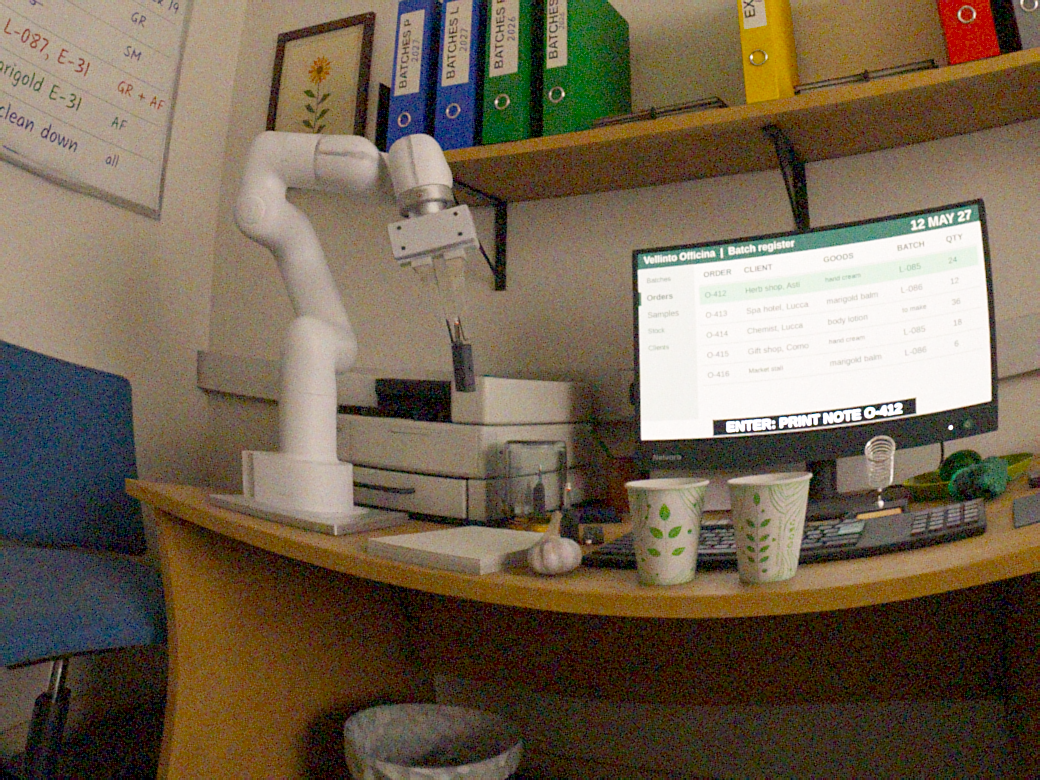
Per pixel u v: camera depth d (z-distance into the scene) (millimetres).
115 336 1597
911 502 922
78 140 1647
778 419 1081
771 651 989
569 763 1054
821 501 988
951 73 1133
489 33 1502
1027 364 1115
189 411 1728
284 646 947
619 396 1391
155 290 1760
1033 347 1123
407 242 1083
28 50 1557
